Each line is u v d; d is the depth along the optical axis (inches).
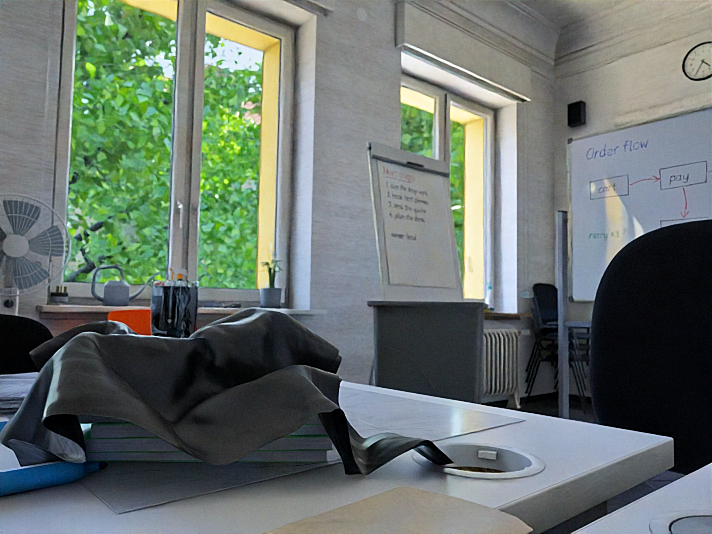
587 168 98.93
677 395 36.60
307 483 13.31
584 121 203.11
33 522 10.65
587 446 17.50
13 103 98.36
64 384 11.67
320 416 13.99
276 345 16.82
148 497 12.02
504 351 181.16
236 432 13.05
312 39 143.59
